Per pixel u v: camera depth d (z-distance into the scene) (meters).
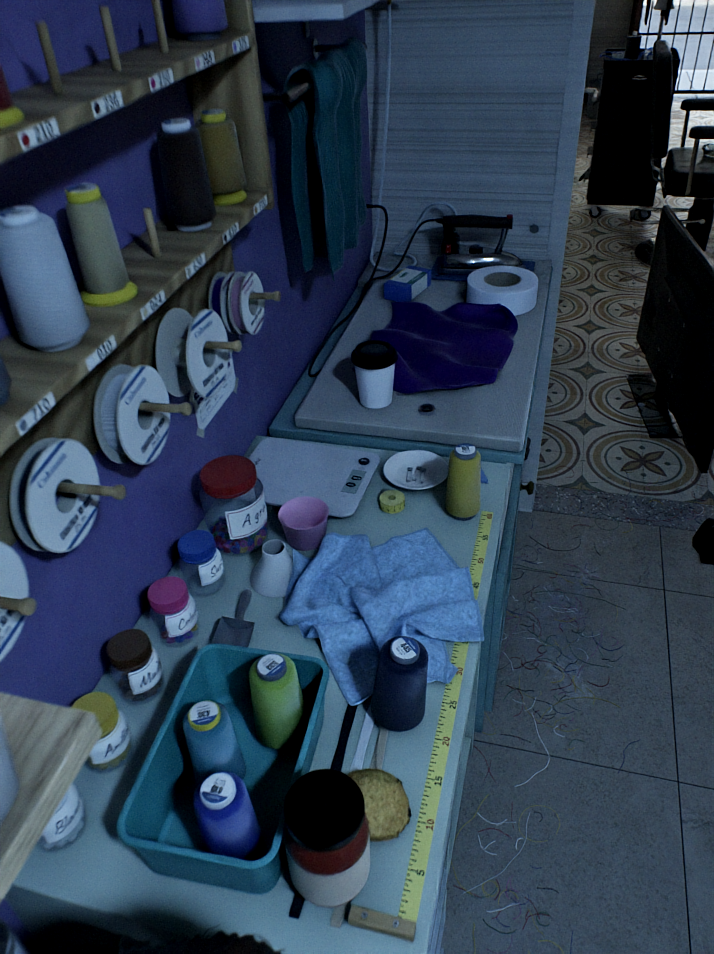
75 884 0.755
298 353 1.558
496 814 1.649
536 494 2.507
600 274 3.879
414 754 0.849
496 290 1.637
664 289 2.782
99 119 0.823
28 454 0.731
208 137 0.949
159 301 0.788
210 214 0.919
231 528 1.084
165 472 1.065
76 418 0.817
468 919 1.484
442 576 1.046
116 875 0.759
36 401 0.619
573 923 1.469
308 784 0.687
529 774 1.719
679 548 2.271
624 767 1.721
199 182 0.892
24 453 0.727
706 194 3.620
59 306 0.661
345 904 0.724
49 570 0.833
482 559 1.089
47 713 0.394
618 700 1.862
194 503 1.167
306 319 1.581
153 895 0.742
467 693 0.909
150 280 0.808
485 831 1.621
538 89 1.722
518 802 1.668
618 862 1.555
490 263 1.839
